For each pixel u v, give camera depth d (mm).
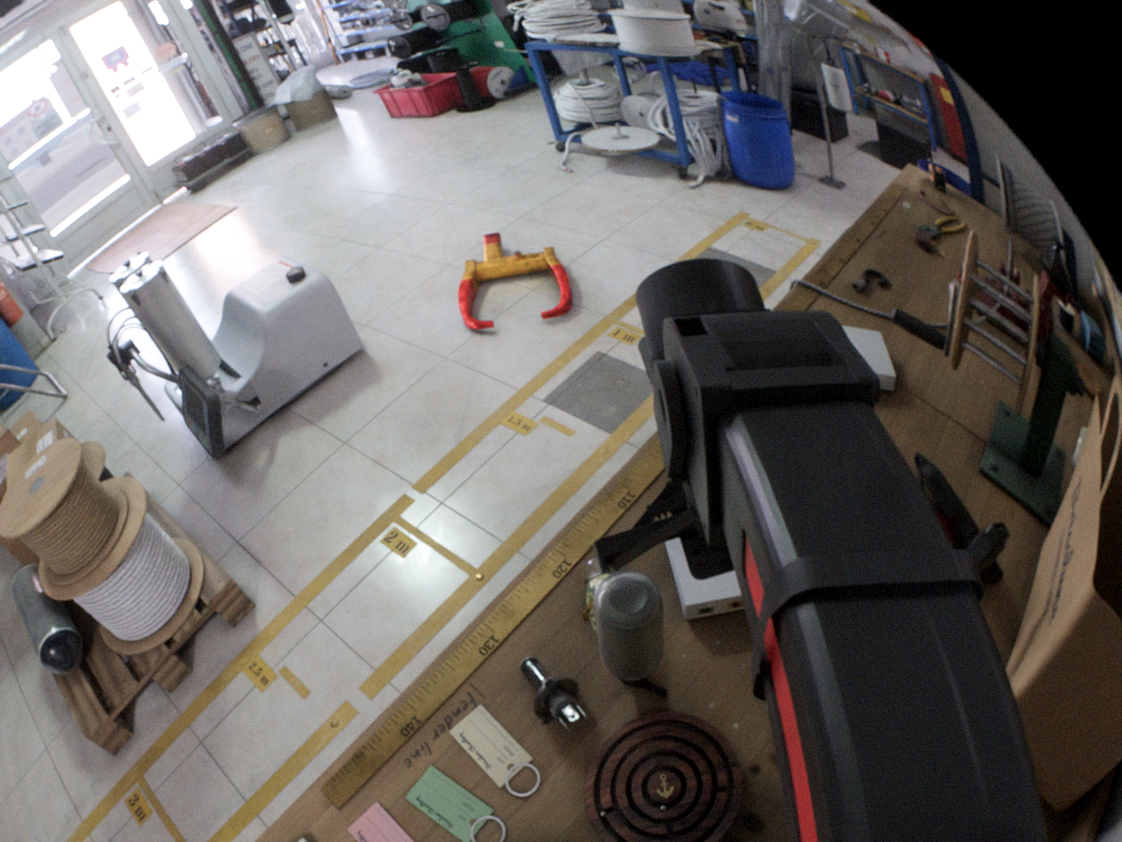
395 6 3156
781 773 147
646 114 2630
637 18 1714
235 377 2363
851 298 755
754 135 2157
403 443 2098
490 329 2277
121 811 1732
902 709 107
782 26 1731
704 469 197
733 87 2370
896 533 132
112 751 1815
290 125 4760
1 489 2012
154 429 2575
